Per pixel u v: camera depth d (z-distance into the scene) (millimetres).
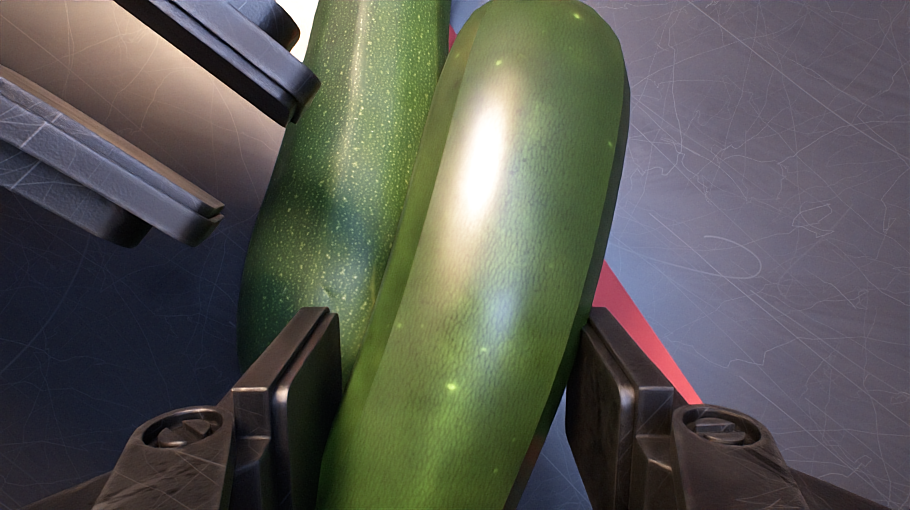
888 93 201
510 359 97
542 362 100
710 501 61
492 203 100
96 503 62
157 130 188
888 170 198
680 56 200
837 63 202
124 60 190
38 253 182
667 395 82
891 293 193
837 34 203
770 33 202
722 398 187
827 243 194
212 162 188
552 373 101
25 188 87
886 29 204
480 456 96
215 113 190
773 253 193
